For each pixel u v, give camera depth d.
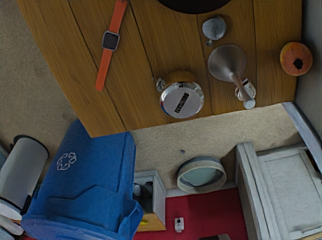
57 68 0.459
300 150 1.529
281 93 0.488
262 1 0.345
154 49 0.430
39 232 1.002
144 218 1.651
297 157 1.500
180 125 1.564
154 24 0.393
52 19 0.380
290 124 1.530
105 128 0.585
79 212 0.916
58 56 0.438
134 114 0.549
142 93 0.505
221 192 2.000
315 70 0.382
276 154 1.584
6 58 1.191
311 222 1.088
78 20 0.385
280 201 1.290
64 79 0.480
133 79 0.479
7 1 0.934
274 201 1.300
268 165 1.543
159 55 0.439
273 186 1.389
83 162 1.165
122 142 1.452
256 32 0.391
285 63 0.384
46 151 1.797
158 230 1.846
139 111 0.542
